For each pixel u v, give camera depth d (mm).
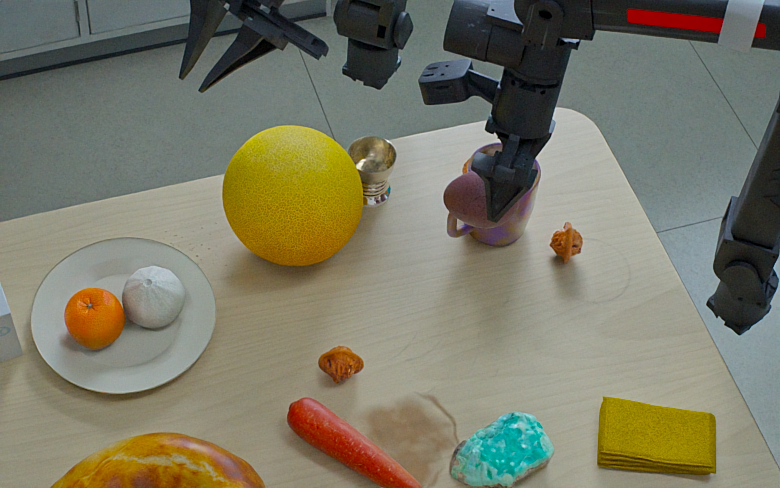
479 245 1478
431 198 1514
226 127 2545
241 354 1368
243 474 1235
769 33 1118
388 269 1448
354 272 1443
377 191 1488
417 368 1373
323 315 1405
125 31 2535
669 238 2456
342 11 1513
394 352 1383
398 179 1528
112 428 1301
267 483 1278
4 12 2390
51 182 2432
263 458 1295
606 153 1576
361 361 1343
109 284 1404
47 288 1380
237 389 1342
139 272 1367
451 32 1228
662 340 1416
